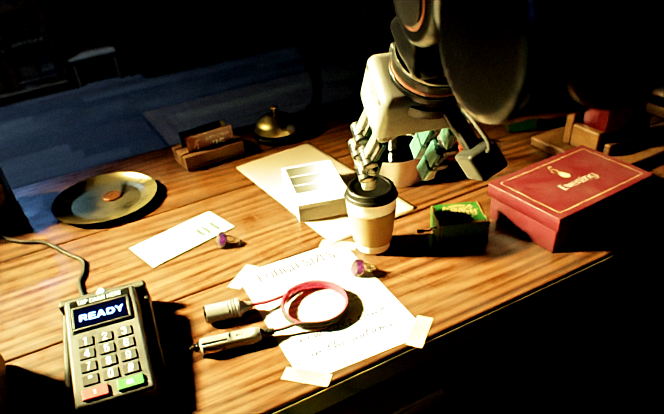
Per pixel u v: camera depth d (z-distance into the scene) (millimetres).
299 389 592
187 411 580
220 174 992
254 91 3710
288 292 700
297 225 843
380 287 713
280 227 842
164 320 695
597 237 763
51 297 748
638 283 960
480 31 255
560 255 739
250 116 3379
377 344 635
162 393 601
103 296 661
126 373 579
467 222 752
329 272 745
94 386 570
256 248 803
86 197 956
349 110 1179
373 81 436
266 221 858
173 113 3506
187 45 4096
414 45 372
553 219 713
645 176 770
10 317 720
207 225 858
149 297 697
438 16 311
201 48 4150
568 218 712
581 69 228
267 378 607
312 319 675
